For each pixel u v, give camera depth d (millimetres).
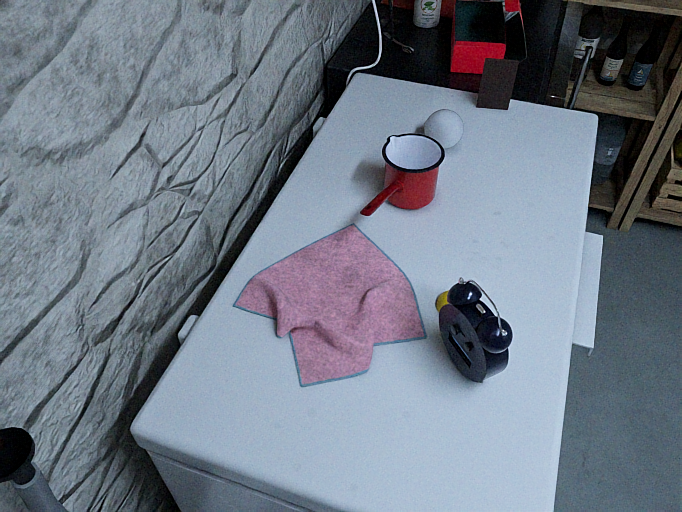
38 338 772
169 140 947
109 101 790
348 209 1124
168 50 887
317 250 1050
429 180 1072
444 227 1088
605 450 1693
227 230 1232
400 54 1527
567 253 1041
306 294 984
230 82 1091
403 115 1328
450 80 1441
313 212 1120
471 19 1603
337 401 853
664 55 2128
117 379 974
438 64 1491
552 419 831
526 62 1491
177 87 932
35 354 774
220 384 874
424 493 764
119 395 992
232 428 828
